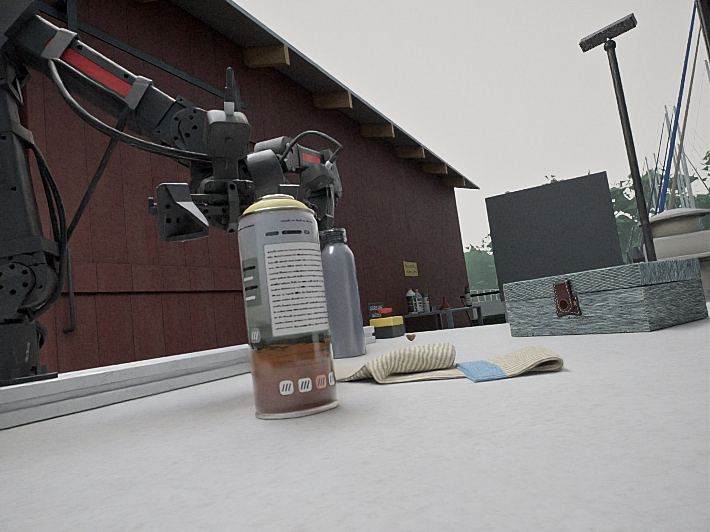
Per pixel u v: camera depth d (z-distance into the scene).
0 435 0.428
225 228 0.552
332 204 1.064
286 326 0.354
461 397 0.346
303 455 0.246
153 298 1.996
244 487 0.207
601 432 0.220
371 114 3.976
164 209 0.493
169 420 0.402
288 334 0.354
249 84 2.924
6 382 0.488
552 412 0.269
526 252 4.306
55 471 0.274
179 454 0.280
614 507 0.144
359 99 3.621
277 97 3.178
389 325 1.269
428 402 0.343
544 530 0.136
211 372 0.695
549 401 0.297
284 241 0.362
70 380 0.521
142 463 0.269
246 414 0.387
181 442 0.312
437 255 5.704
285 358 0.352
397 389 0.418
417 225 5.242
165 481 0.229
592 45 1.159
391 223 4.588
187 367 0.660
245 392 0.525
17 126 0.548
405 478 0.193
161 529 0.171
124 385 0.582
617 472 0.171
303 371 0.353
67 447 0.339
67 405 0.514
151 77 2.176
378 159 4.559
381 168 4.589
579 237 4.100
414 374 0.469
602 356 0.456
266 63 2.825
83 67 0.569
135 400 0.575
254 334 0.363
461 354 0.638
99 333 1.760
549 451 0.203
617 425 0.228
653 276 0.637
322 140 3.635
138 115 0.581
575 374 0.379
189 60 2.490
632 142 1.099
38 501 0.220
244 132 0.534
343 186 3.821
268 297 0.357
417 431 0.266
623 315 0.641
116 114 0.600
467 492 0.171
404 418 0.302
